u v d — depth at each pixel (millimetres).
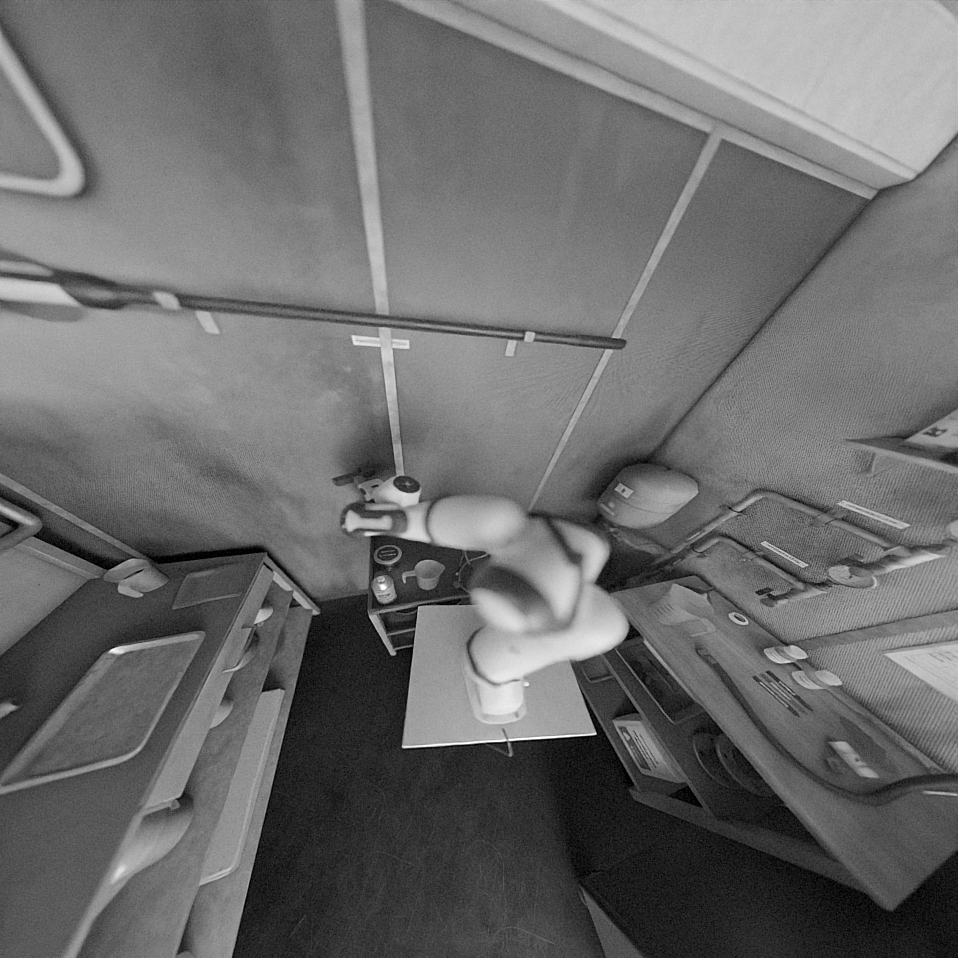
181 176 385
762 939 501
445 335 629
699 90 413
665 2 339
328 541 1158
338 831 882
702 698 698
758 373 833
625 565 1431
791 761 588
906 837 512
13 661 653
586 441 1039
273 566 1076
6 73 307
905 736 652
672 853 769
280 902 767
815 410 730
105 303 411
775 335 788
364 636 1443
